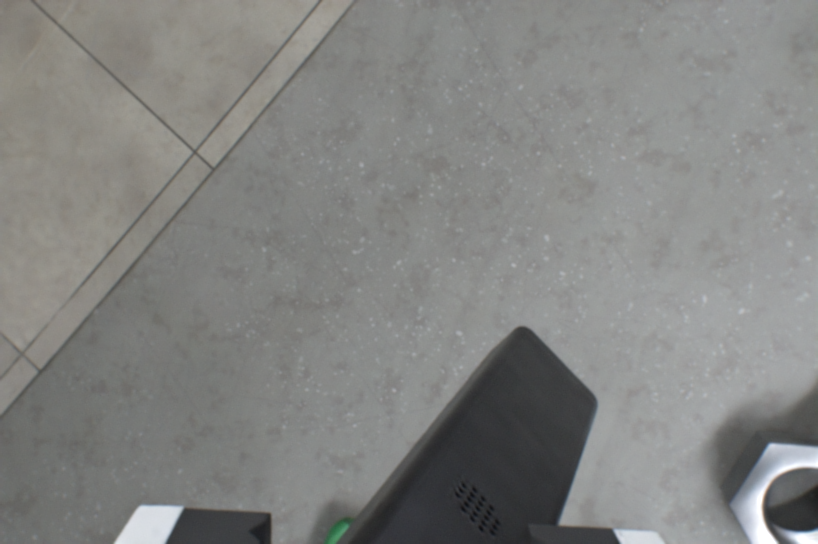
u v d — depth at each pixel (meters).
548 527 0.109
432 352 0.265
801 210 0.248
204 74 1.166
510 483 0.129
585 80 0.256
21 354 1.216
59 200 1.203
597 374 0.258
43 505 0.287
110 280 1.194
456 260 0.263
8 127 1.212
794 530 0.250
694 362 0.253
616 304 0.256
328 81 0.269
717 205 0.251
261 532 0.106
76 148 1.197
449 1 0.262
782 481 0.250
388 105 0.266
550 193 0.259
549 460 0.144
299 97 0.270
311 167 0.270
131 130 1.184
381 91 0.266
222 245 0.275
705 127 0.251
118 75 1.185
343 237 0.269
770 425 0.250
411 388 0.267
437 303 0.265
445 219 0.264
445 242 0.264
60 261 1.205
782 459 0.235
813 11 0.246
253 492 0.275
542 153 0.259
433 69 0.263
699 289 0.252
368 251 0.268
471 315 0.263
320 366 0.271
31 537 0.288
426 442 0.124
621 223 0.255
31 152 1.207
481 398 0.142
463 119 0.262
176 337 0.278
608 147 0.256
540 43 0.258
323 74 0.269
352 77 0.267
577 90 0.257
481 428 0.135
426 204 0.265
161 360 0.279
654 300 0.255
